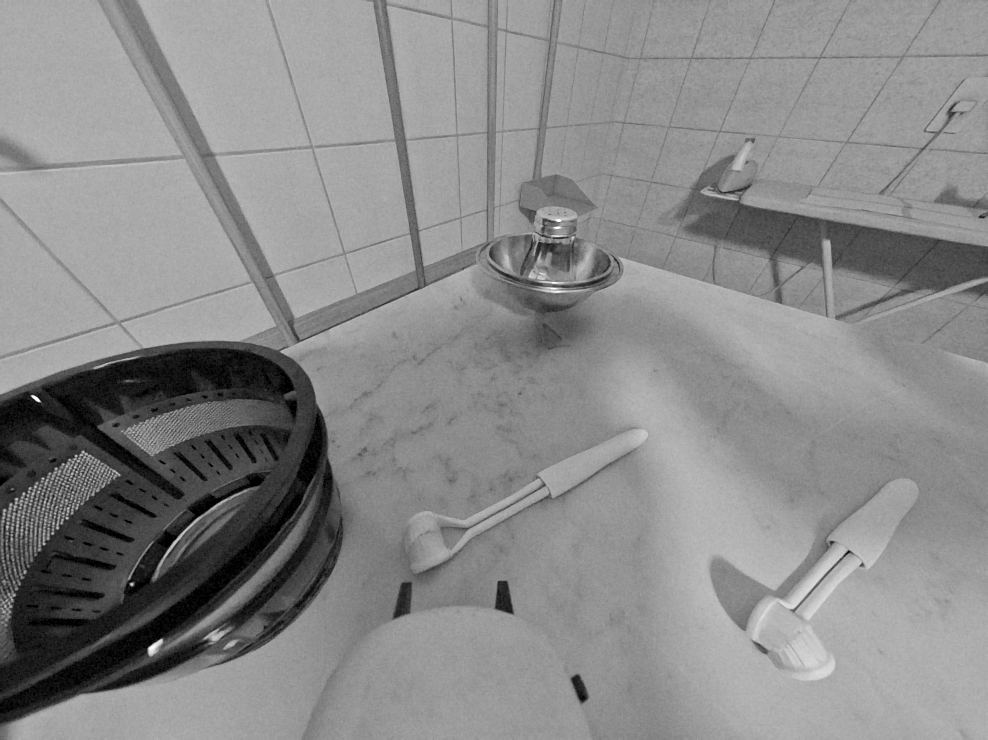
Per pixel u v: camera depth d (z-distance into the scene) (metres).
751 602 0.168
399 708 0.069
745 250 1.397
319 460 0.127
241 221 0.564
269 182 0.570
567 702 0.080
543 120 1.033
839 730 0.136
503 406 0.264
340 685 0.079
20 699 0.077
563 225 0.278
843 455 0.241
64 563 0.132
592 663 0.148
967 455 0.246
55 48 0.369
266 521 0.103
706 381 0.298
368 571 0.172
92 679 0.080
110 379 0.139
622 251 1.719
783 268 1.352
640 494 0.211
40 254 0.421
